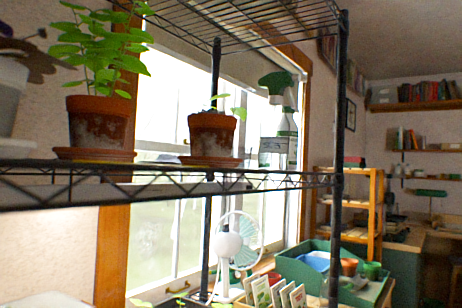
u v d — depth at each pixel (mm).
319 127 2272
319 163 2288
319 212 2313
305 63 1960
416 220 3328
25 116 669
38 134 692
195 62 1132
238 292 981
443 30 2309
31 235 684
